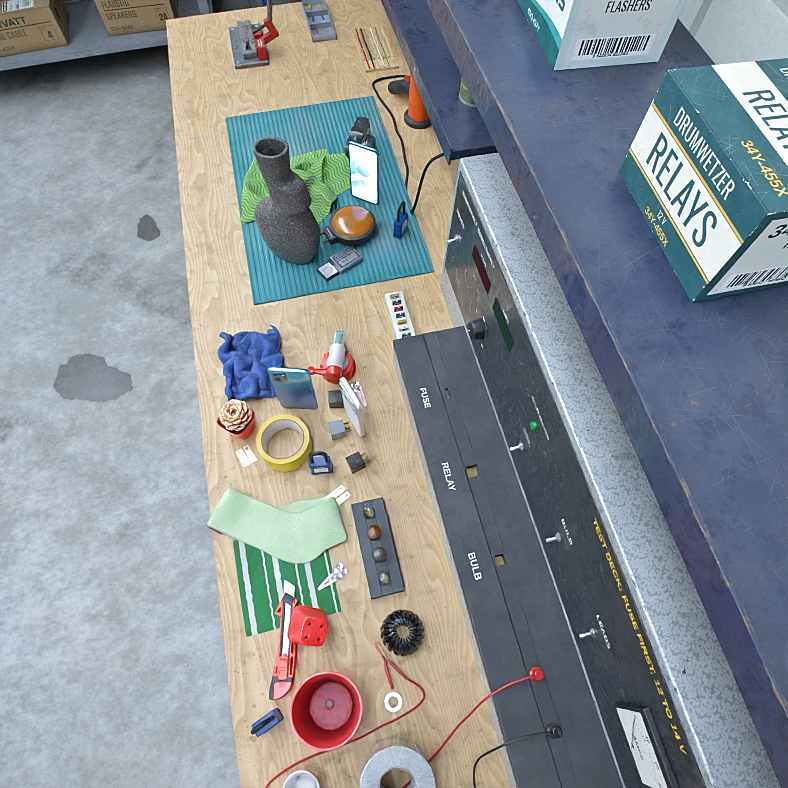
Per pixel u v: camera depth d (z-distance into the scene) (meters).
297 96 1.529
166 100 2.858
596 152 0.509
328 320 1.204
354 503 1.007
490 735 0.867
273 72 1.574
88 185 2.585
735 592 0.332
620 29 0.532
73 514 1.904
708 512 0.362
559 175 0.495
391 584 0.946
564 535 0.805
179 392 2.116
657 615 0.613
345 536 0.992
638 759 0.680
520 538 0.930
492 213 0.870
